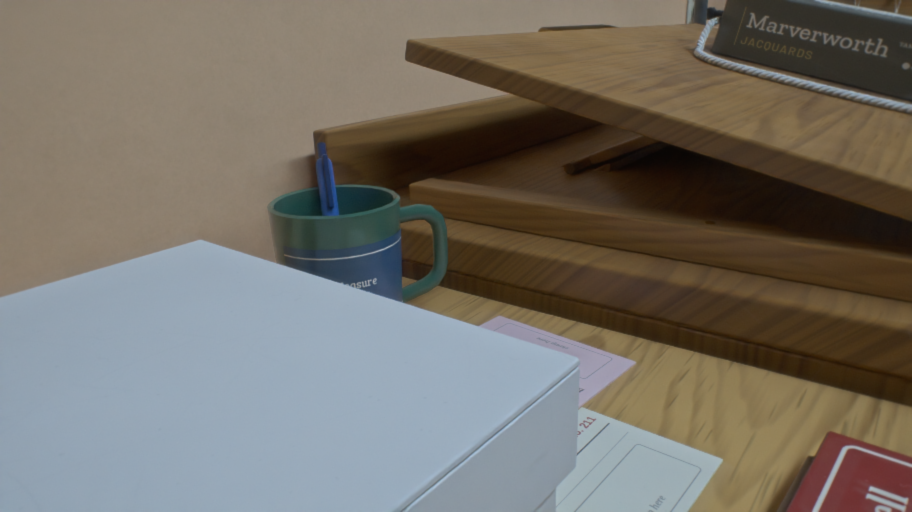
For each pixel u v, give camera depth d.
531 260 0.472
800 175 0.383
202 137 0.516
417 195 0.566
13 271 0.423
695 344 0.419
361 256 0.388
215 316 0.224
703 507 0.276
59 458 0.151
